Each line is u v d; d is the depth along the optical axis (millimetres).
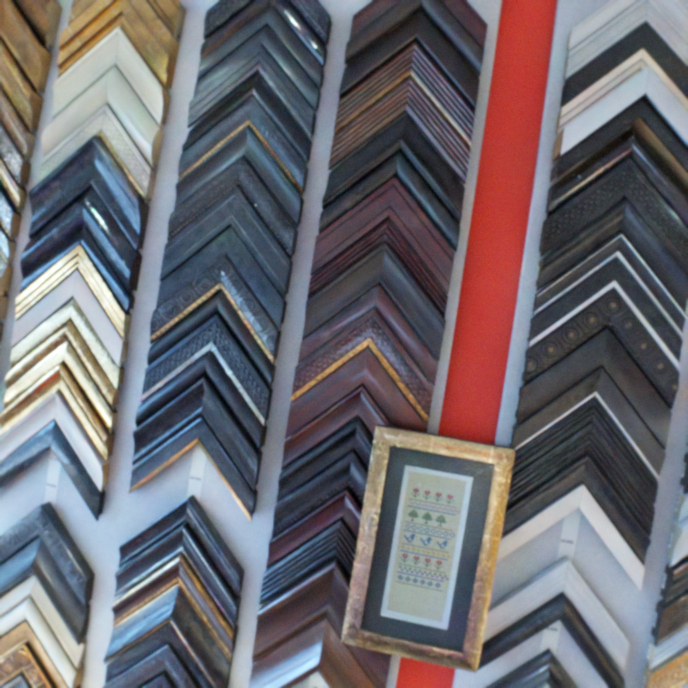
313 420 781
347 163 773
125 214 816
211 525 791
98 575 827
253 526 790
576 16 740
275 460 788
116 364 814
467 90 734
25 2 855
